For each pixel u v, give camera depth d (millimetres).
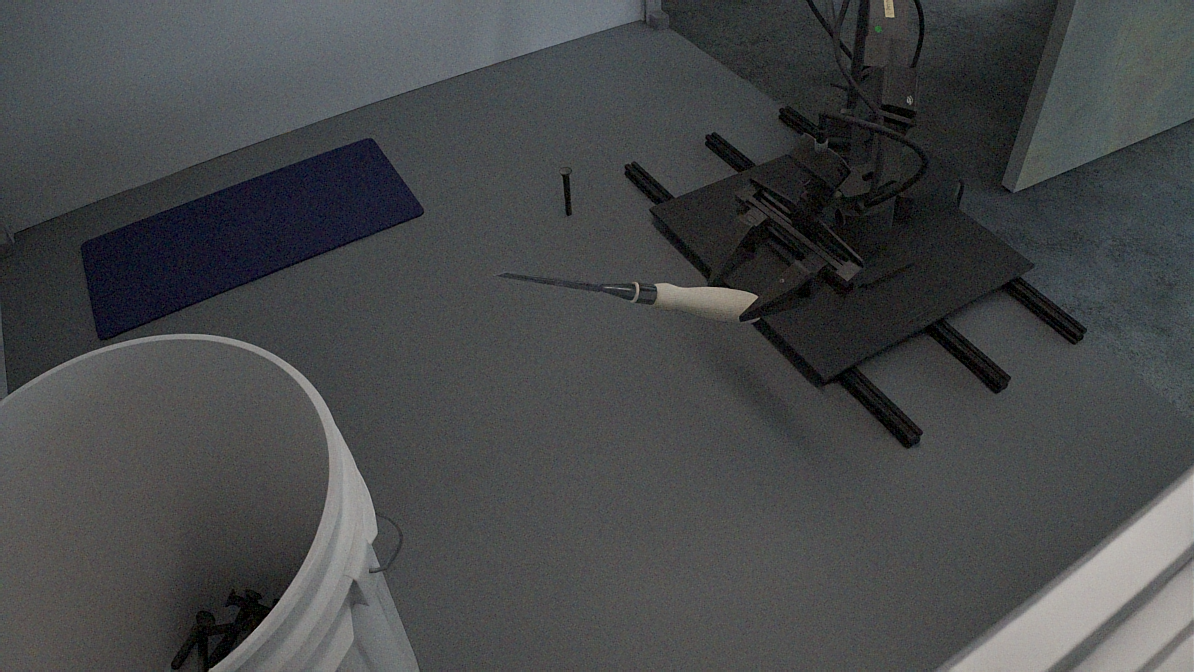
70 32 1159
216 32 1278
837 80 2873
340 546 534
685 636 822
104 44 1197
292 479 725
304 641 493
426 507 931
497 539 901
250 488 746
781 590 851
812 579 858
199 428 686
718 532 899
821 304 1087
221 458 715
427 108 1481
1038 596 128
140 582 745
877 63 862
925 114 2722
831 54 2997
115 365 621
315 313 1141
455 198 1302
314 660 527
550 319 1120
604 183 1315
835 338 1046
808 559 874
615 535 901
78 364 606
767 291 808
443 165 1362
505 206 1284
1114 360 1042
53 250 1259
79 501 661
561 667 804
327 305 1151
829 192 800
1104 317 2082
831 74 2901
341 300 1157
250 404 660
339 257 1218
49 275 1218
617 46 1611
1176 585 134
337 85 1444
